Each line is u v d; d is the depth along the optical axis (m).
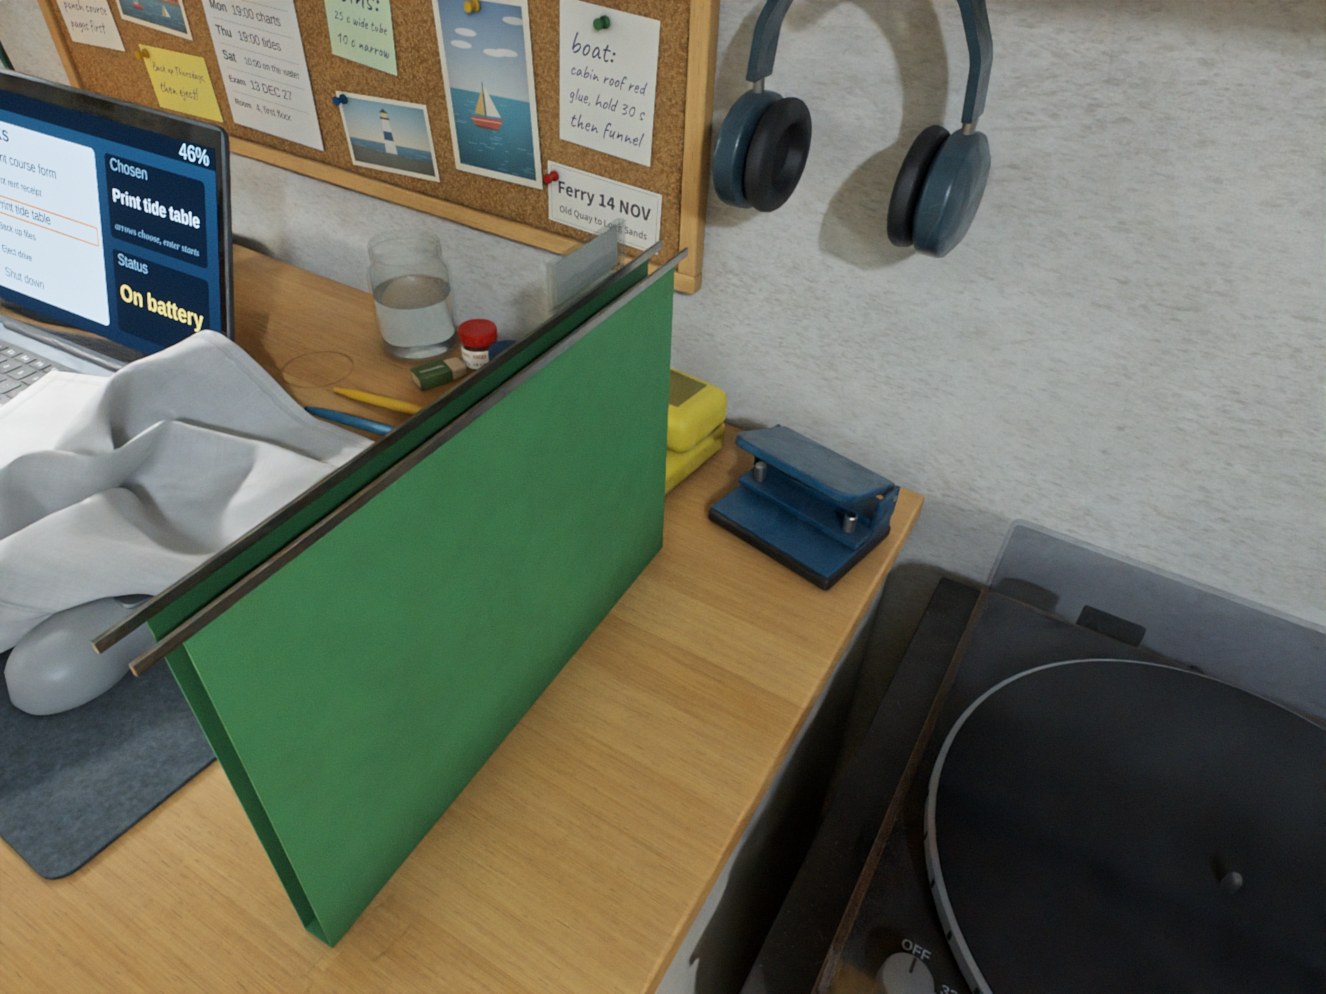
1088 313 0.571
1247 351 0.536
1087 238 0.546
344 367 0.792
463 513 0.379
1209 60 0.469
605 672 0.536
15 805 0.454
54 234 0.730
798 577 0.607
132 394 0.648
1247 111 0.473
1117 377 0.584
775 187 0.573
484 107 0.714
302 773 0.341
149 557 0.530
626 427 0.499
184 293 0.685
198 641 0.271
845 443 0.728
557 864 0.442
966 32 0.461
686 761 0.490
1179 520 0.616
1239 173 0.489
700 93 0.607
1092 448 0.620
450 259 0.852
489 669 0.450
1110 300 0.559
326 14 0.749
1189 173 0.501
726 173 0.542
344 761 0.363
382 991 0.394
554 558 0.473
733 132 0.533
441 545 0.372
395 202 0.824
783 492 0.641
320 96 0.806
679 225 0.681
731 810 0.468
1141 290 0.547
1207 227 0.511
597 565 0.529
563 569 0.488
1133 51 0.484
